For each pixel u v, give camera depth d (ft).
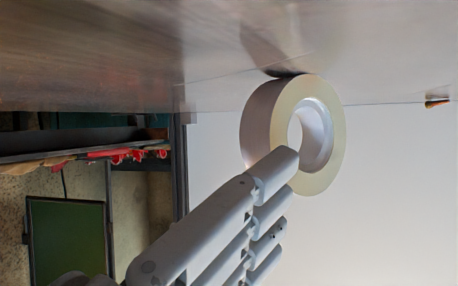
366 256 2.775
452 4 0.299
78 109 1.989
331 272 2.900
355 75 0.790
